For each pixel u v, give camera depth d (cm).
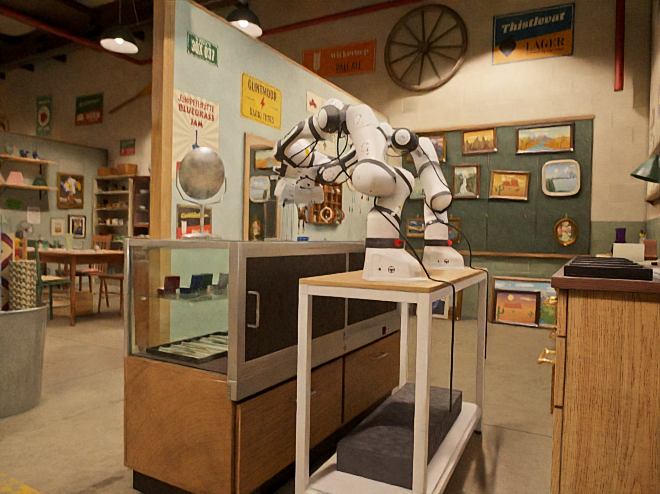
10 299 253.0
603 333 101.4
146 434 171.4
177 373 163.3
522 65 555.7
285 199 224.6
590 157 521.6
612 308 100.6
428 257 223.5
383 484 158.0
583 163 525.0
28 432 225.7
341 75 670.7
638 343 98.3
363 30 654.2
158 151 308.7
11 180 746.1
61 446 212.1
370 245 157.9
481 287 234.8
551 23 539.3
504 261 568.6
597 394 102.1
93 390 289.5
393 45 633.2
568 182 531.3
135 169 863.6
